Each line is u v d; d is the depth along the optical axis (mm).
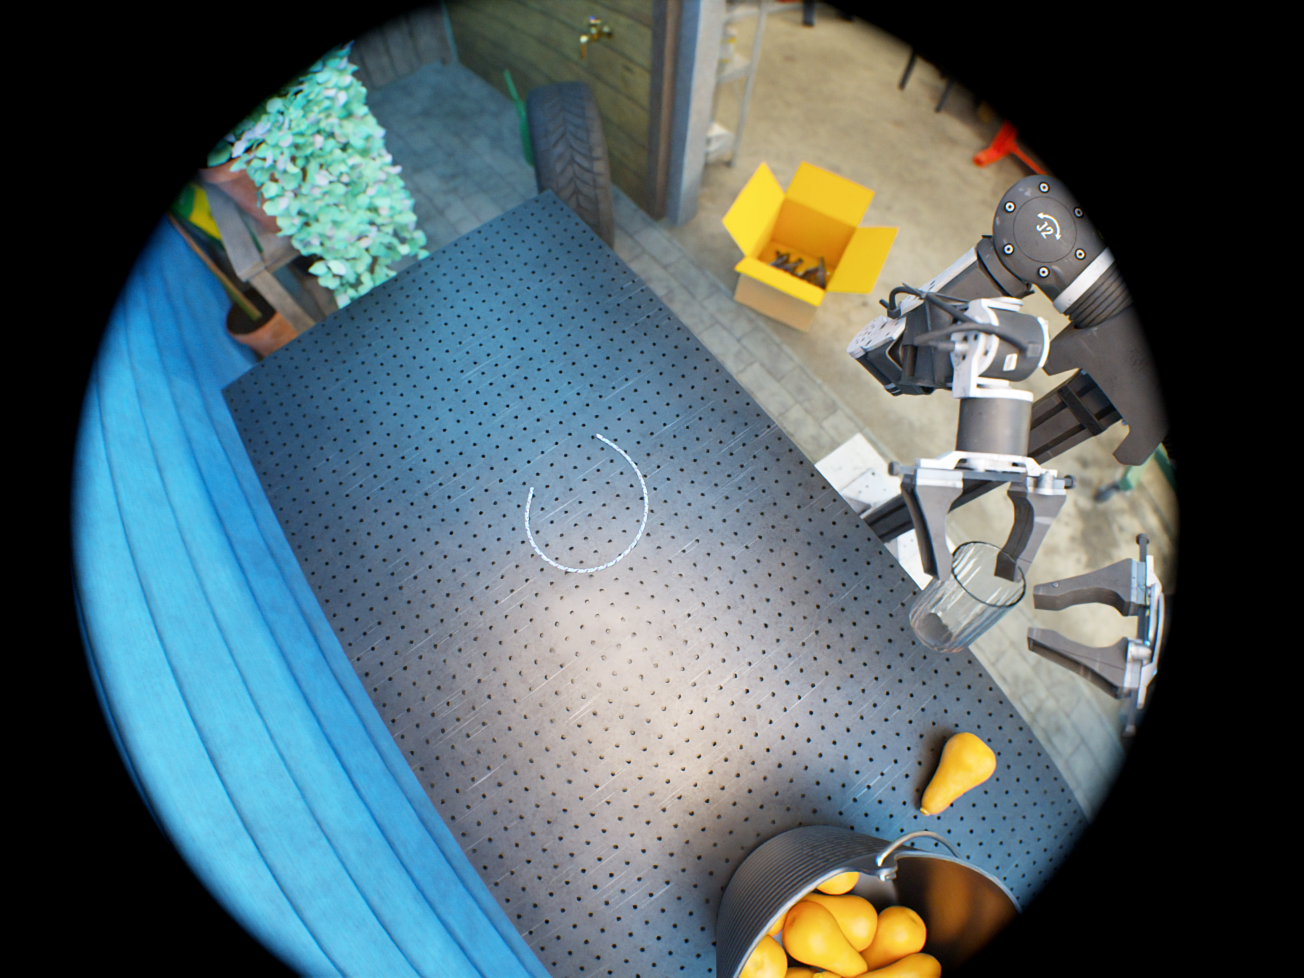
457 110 2105
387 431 747
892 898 556
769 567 684
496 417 752
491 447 738
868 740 618
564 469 727
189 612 571
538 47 1665
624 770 612
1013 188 368
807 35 2338
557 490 718
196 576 641
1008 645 1405
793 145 2013
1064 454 1586
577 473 725
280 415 758
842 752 615
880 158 2001
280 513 711
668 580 680
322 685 763
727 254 1820
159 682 450
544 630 662
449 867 718
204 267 1560
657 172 1657
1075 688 1361
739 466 727
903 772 605
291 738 612
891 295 460
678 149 1560
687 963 544
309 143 691
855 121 2080
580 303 811
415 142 2041
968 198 1943
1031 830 576
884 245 1499
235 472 951
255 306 1439
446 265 839
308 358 790
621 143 1704
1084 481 1557
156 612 519
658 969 542
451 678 644
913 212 1903
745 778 608
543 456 733
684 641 668
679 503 711
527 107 1271
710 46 1219
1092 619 1421
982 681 636
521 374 773
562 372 774
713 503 711
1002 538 1501
